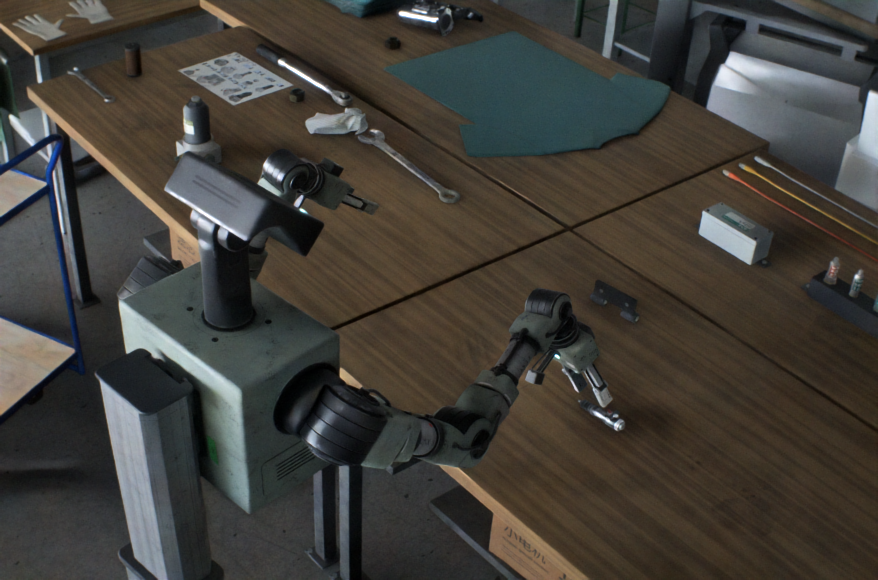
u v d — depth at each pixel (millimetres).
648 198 3100
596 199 3082
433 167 3169
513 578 2896
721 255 2904
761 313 2721
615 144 3323
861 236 3012
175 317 1770
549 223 2979
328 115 3303
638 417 2416
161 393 1685
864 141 3483
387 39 3754
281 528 3222
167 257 3894
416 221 2956
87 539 3139
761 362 2576
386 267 2794
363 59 3681
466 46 3781
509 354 2078
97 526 3180
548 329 2115
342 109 3408
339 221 2940
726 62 4064
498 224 2963
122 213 4429
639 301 2735
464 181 3120
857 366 2579
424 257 2834
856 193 3544
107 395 1713
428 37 3835
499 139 3300
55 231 3149
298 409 1712
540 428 2378
